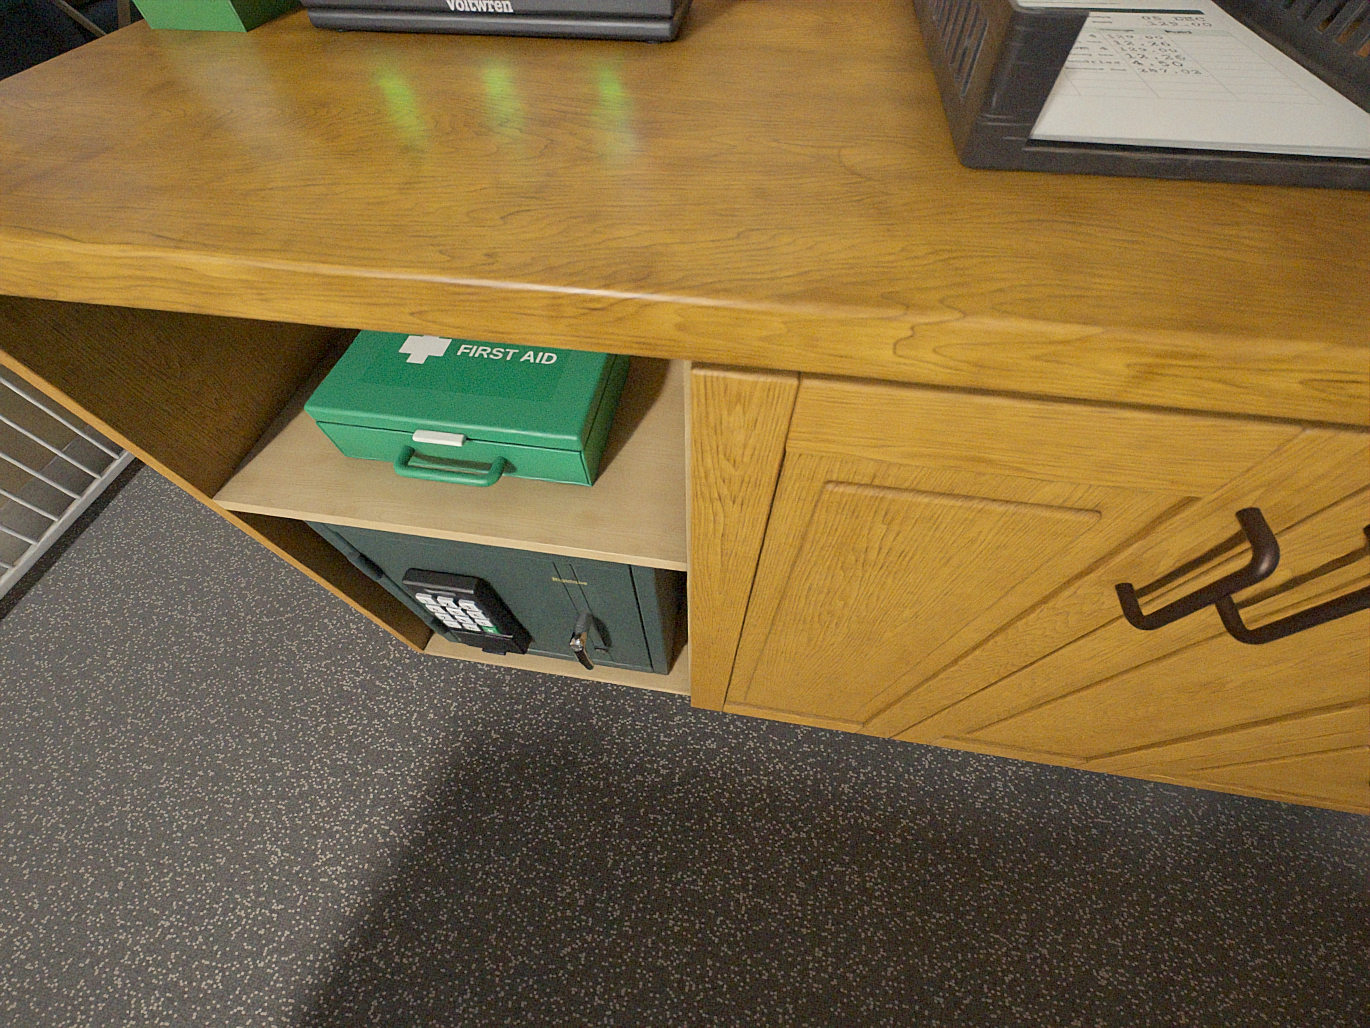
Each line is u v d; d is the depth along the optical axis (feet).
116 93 1.164
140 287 0.874
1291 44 1.168
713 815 2.958
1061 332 0.685
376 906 2.750
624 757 3.131
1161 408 0.785
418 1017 2.510
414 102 1.114
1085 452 0.862
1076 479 0.919
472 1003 2.535
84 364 1.365
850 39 1.297
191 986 2.583
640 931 2.678
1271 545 0.867
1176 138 0.909
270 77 1.206
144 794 3.055
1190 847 2.845
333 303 0.837
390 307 0.825
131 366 1.469
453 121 1.057
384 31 1.380
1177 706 1.781
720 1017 2.496
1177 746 2.142
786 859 2.839
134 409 1.489
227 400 1.753
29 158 0.989
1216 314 0.686
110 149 1.006
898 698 2.271
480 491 1.742
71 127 1.066
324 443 1.869
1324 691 1.500
